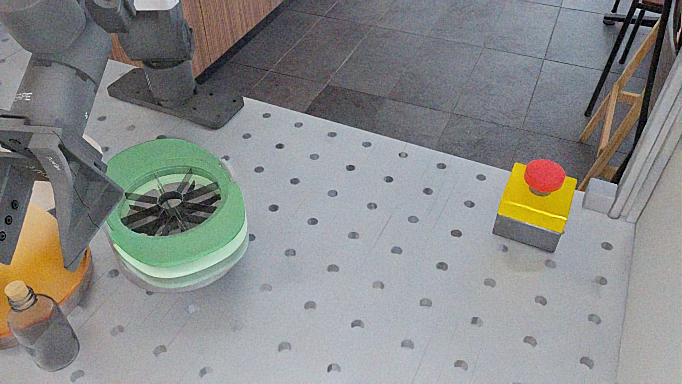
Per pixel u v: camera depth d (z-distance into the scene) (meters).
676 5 0.975
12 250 0.482
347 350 0.518
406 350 0.532
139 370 0.504
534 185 0.574
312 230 0.628
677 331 0.374
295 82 2.314
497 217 0.603
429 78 2.333
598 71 2.369
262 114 0.789
